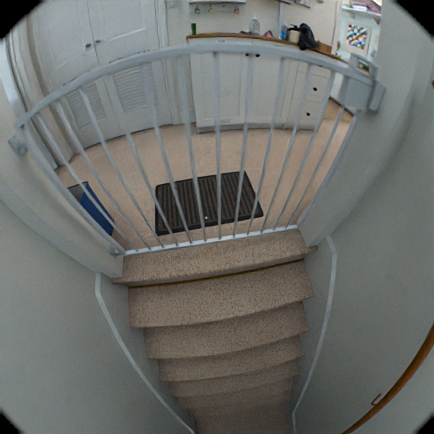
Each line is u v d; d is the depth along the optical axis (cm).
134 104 127.1
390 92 20.5
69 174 126.0
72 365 34.1
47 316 33.2
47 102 17.4
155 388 81.2
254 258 84.2
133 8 46.1
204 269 81.9
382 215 44.2
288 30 71.4
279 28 75.6
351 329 59.9
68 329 40.8
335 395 57.7
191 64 87.2
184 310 89.5
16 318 20.2
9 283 21.7
